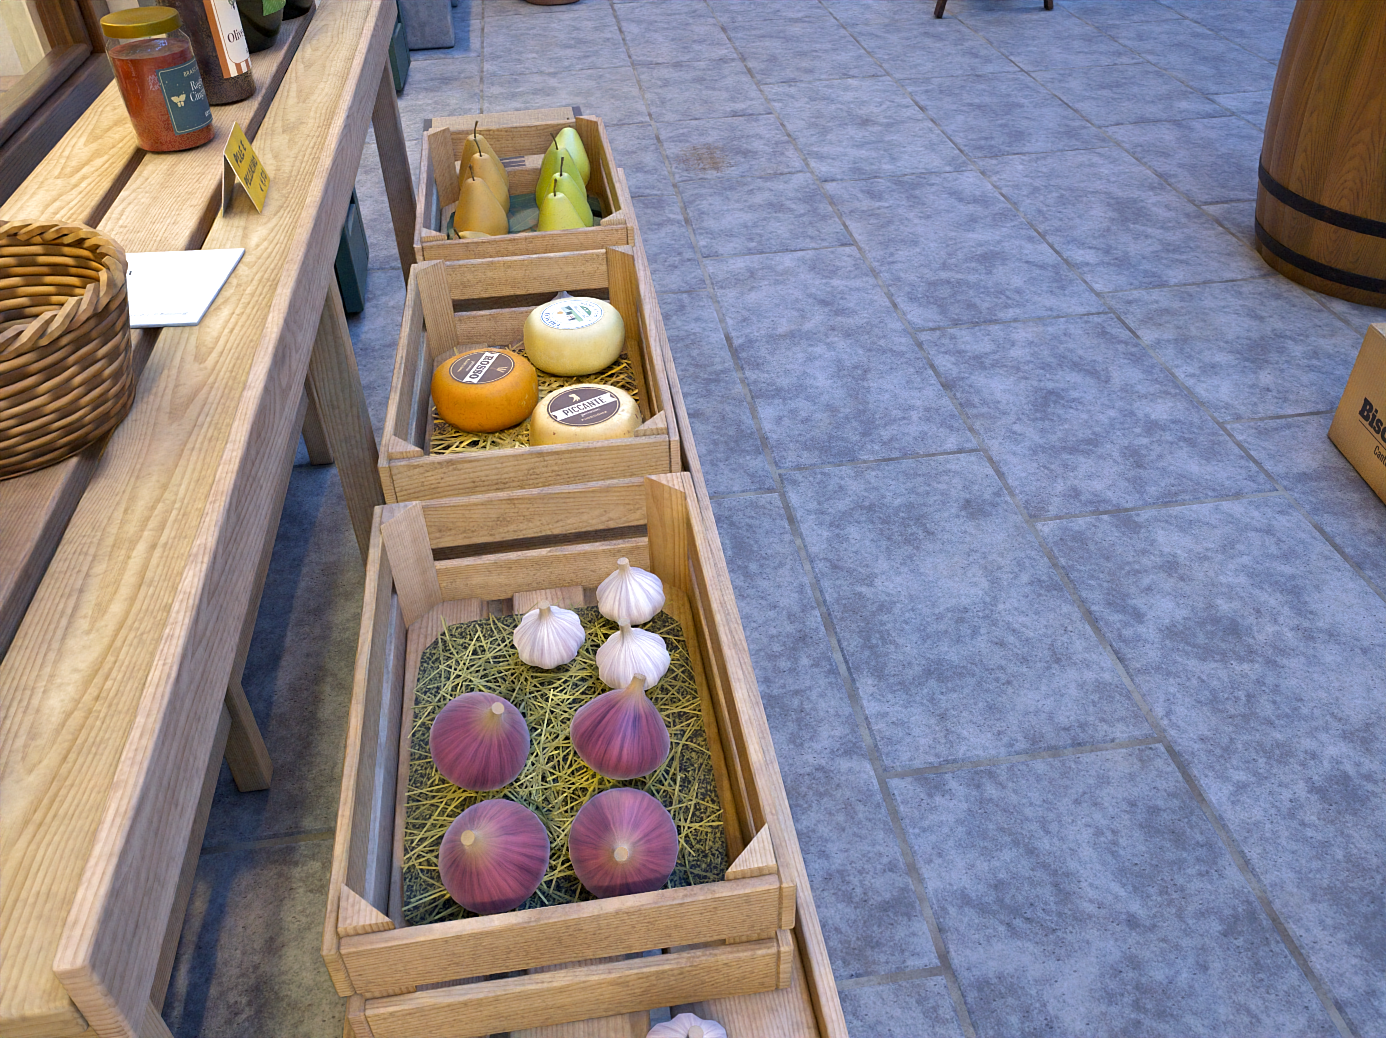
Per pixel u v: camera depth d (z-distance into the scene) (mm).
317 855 1231
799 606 1525
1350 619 1473
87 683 478
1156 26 3681
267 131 1031
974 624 1485
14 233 661
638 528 973
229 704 1213
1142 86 3206
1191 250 2354
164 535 557
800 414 1902
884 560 1594
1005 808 1253
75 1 1481
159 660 456
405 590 875
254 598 1357
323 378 992
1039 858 1201
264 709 1405
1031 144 2870
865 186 2683
